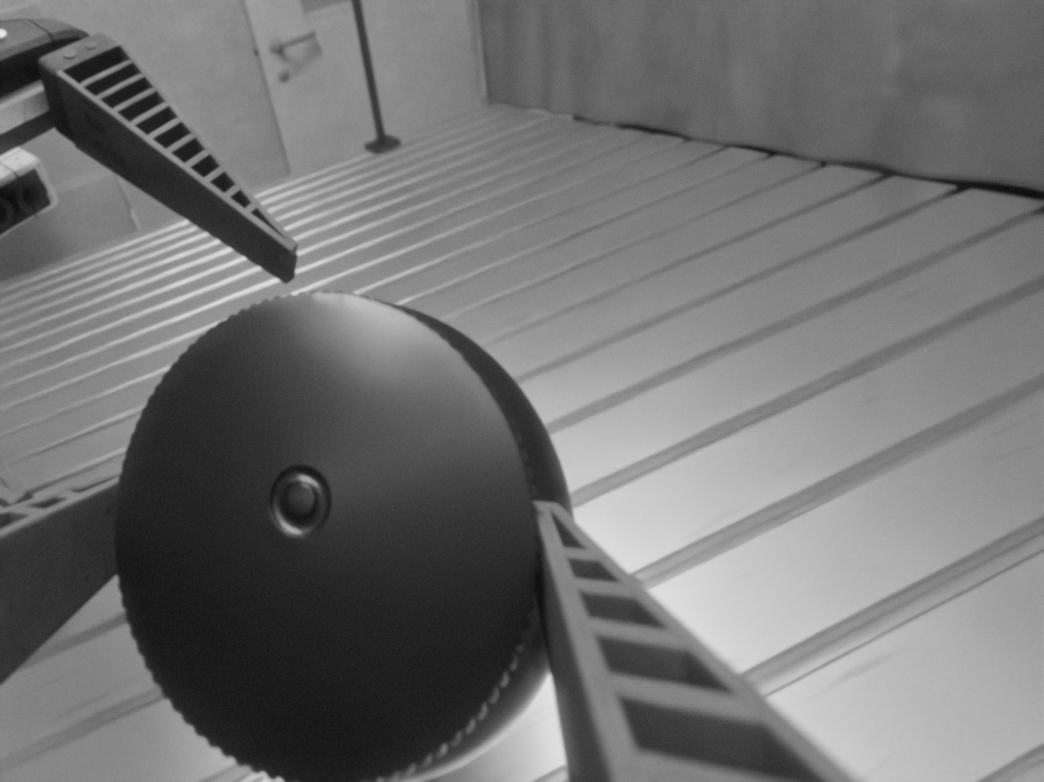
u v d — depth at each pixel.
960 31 0.464
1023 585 0.244
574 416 0.401
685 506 0.317
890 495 0.291
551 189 0.727
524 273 0.573
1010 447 0.294
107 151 0.196
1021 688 0.217
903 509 0.284
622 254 0.552
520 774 0.238
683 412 0.372
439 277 0.615
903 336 0.374
